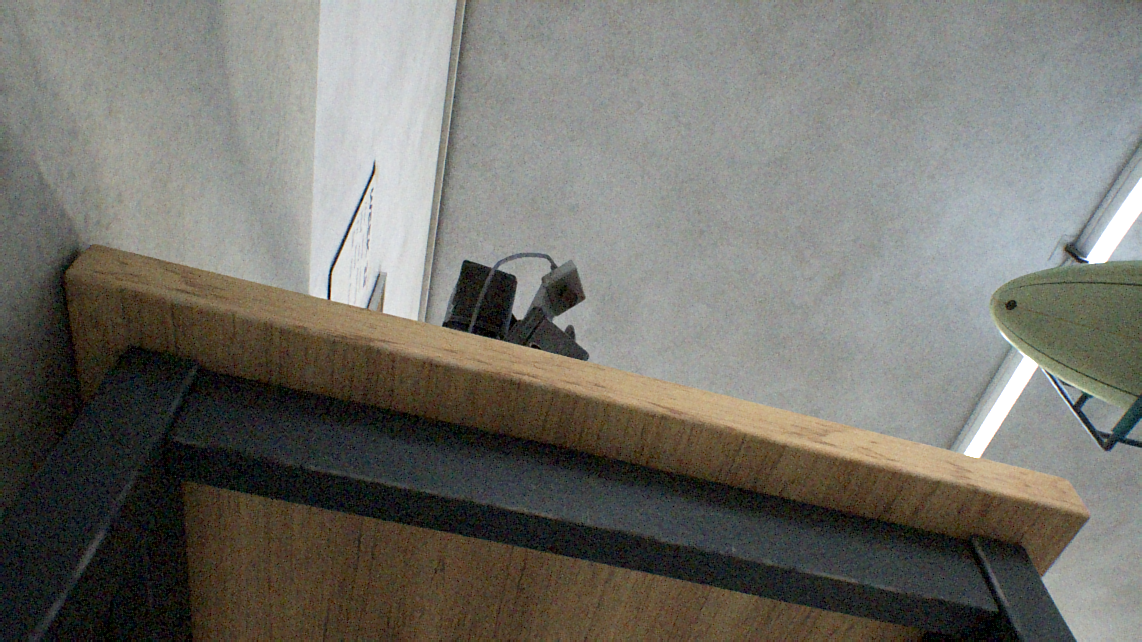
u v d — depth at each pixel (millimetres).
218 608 500
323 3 790
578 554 406
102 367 400
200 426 372
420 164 2057
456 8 2357
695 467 440
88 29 367
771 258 2882
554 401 414
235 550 472
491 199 2749
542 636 517
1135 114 2610
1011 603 431
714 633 516
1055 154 2678
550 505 396
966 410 3263
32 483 322
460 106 2575
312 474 375
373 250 1446
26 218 344
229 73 558
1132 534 3646
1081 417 2668
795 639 520
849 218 2799
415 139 1840
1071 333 2350
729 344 3082
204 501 450
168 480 377
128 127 420
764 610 504
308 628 511
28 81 331
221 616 504
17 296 348
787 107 2586
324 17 803
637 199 2753
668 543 402
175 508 436
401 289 2108
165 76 455
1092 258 2802
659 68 2515
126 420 357
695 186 2730
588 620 509
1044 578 3811
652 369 3145
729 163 2686
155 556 417
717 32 2459
